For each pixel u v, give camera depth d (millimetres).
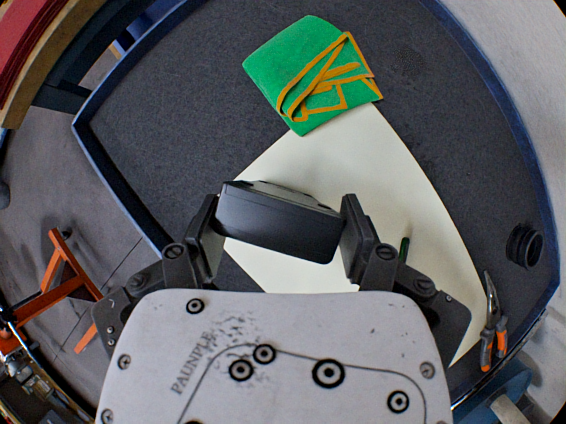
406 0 203
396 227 242
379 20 211
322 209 118
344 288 253
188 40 221
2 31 92
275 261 250
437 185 239
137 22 721
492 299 239
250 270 253
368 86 213
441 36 209
